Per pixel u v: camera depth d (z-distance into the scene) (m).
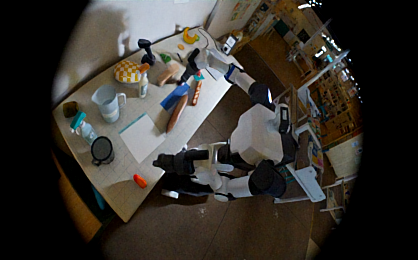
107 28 0.596
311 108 2.530
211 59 0.842
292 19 7.838
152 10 0.799
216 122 2.233
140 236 1.155
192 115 0.961
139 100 0.812
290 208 2.309
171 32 1.202
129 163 0.652
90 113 0.629
